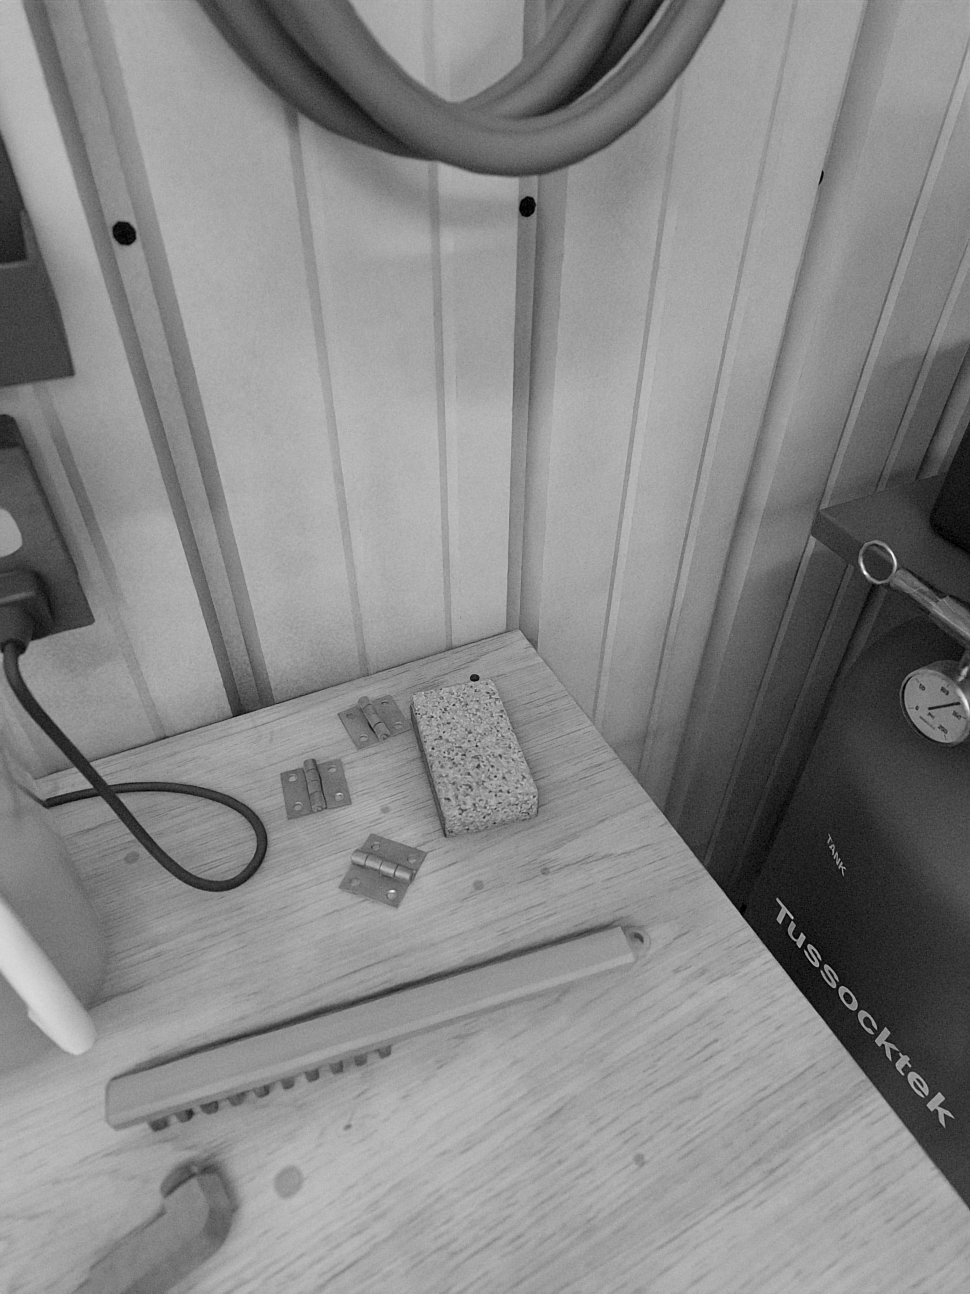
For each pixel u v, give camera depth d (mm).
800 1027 434
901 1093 600
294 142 398
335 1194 375
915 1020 555
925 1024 549
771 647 884
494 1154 388
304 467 506
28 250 315
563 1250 360
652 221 508
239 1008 439
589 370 556
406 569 592
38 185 363
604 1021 435
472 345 506
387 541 569
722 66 468
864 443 738
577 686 771
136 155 376
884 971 565
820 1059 422
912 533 590
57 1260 356
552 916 481
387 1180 379
